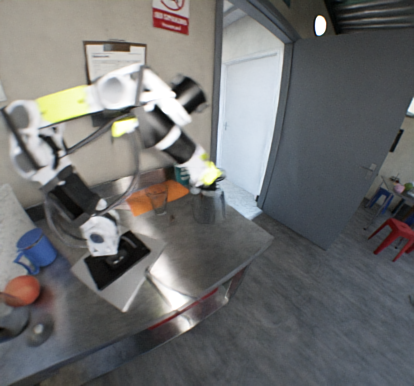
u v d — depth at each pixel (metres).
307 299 0.885
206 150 0.881
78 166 0.500
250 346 0.657
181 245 0.423
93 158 0.528
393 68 0.430
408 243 0.840
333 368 0.446
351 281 0.927
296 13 0.653
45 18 0.190
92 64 0.321
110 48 0.316
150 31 0.386
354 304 0.747
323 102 0.901
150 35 0.396
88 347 0.163
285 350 0.602
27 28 0.178
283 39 0.850
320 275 1.051
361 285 0.867
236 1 0.516
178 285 0.313
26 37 0.188
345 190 0.996
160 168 0.736
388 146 0.623
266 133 1.742
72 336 0.170
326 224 1.227
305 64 0.860
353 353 0.477
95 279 0.278
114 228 0.279
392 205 1.836
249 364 0.562
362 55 0.528
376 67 0.500
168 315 0.263
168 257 0.383
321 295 0.888
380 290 0.772
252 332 0.736
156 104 0.185
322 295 0.885
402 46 0.346
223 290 0.862
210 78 0.651
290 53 0.922
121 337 0.201
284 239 1.486
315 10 0.721
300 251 1.324
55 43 0.243
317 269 1.112
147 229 0.472
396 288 0.736
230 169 2.581
